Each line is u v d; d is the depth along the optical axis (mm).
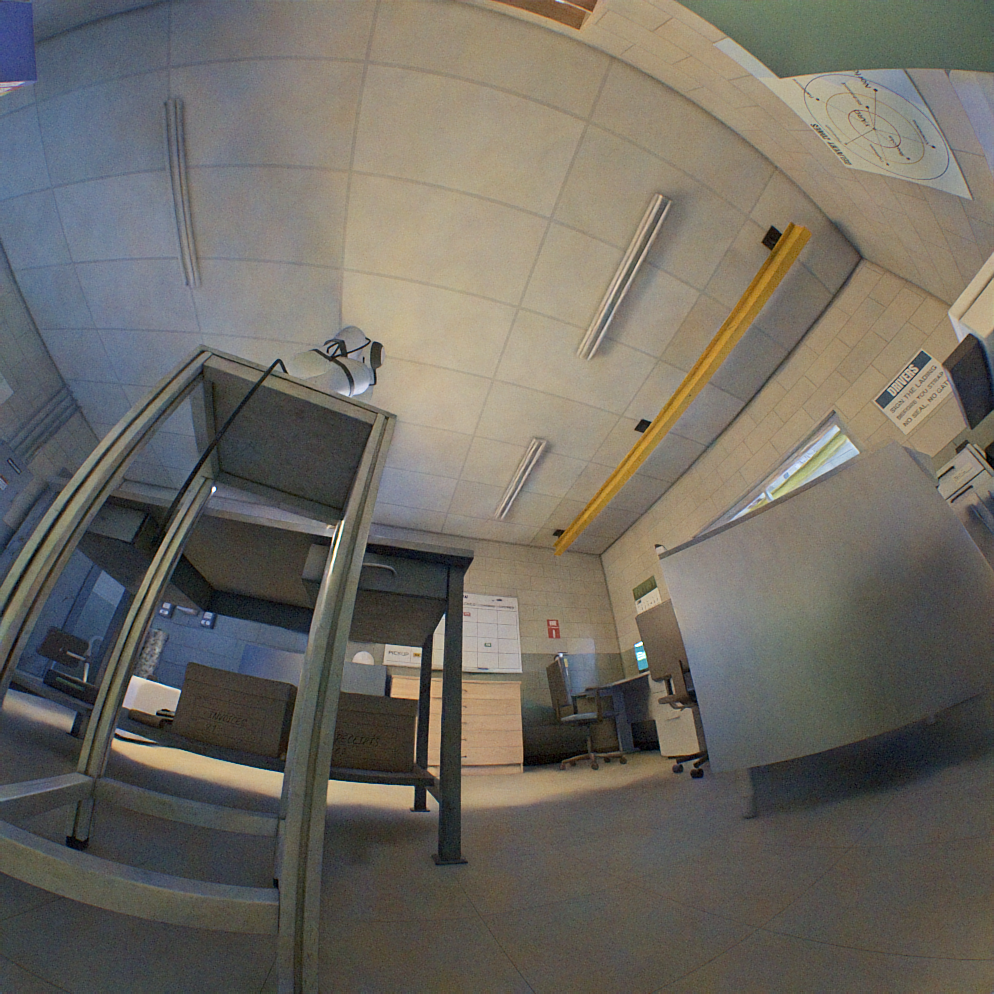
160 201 1224
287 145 1175
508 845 699
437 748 2279
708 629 867
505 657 3480
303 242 1646
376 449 588
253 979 138
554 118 1148
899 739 570
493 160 1347
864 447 1551
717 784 973
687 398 2314
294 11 602
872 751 607
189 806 362
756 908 220
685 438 2967
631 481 3484
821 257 1455
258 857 448
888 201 640
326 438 682
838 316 1636
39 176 738
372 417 621
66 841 202
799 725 562
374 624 1251
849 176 712
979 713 350
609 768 2077
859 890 149
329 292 1932
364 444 699
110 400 2355
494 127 1202
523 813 1048
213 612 1322
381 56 873
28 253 1083
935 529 454
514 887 449
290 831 230
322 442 690
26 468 1722
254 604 1415
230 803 748
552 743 3014
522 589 4083
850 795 417
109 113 684
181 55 606
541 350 2329
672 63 714
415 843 704
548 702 3285
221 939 183
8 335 1297
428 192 1485
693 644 881
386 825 851
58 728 730
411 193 1484
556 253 1770
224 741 772
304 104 1014
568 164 1343
